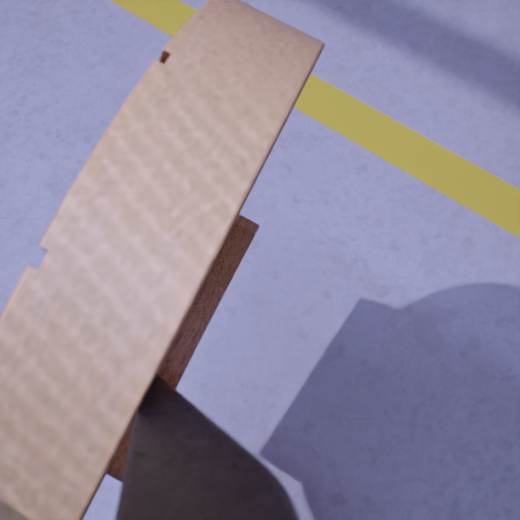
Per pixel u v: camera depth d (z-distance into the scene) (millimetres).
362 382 414
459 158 469
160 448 96
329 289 440
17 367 113
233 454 92
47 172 497
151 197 116
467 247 443
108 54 536
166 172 118
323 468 397
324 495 391
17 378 113
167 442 98
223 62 133
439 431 399
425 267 440
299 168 478
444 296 431
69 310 112
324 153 481
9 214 486
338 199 466
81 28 550
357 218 459
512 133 473
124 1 557
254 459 90
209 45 135
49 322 112
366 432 403
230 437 99
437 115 485
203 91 127
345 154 479
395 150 477
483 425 398
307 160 480
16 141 511
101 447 112
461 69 499
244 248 274
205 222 116
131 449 96
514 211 450
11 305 113
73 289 113
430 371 413
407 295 434
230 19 146
